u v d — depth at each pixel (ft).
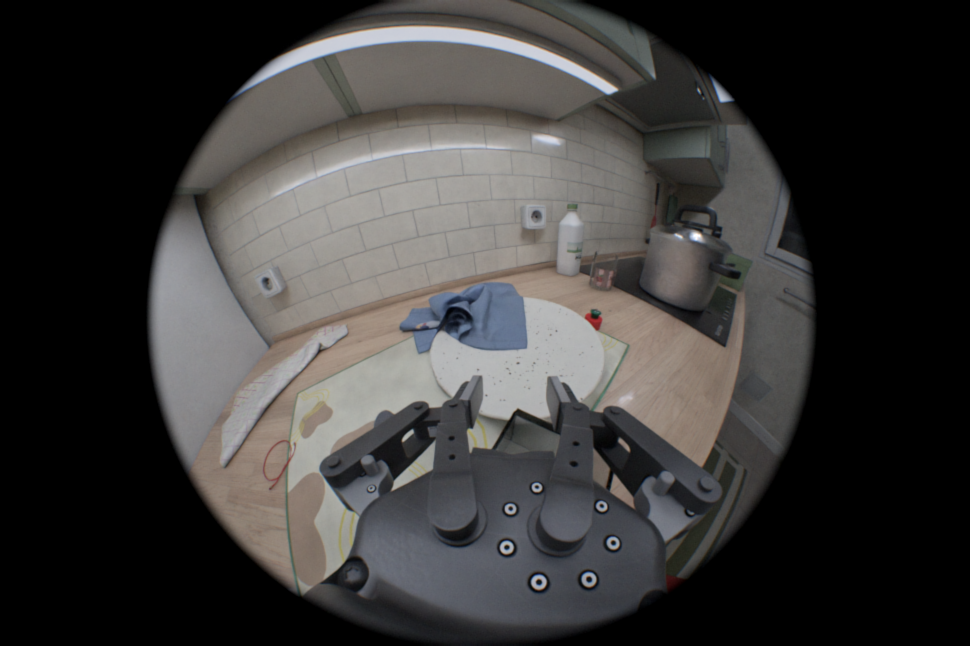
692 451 0.284
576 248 1.526
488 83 0.631
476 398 0.343
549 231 1.773
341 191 0.951
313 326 1.354
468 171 1.217
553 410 0.301
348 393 0.707
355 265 1.292
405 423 0.221
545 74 0.509
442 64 0.424
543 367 0.727
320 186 0.856
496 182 1.337
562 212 1.695
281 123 0.359
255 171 0.508
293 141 0.558
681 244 0.781
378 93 0.534
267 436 0.432
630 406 0.515
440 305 1.085
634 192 1.840
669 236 0.844
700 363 0.550
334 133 0.680
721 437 1.430
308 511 0.242
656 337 0.789
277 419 0.526
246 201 0.579
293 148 0.590
